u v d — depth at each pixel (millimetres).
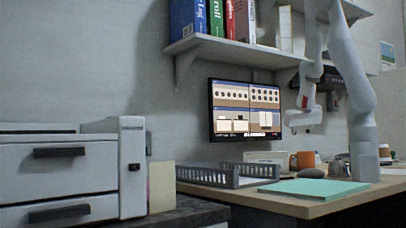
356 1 2465
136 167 761
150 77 1318
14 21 1029
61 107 1098
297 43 1958
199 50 1329
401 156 1970
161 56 1358
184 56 1334
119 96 1230
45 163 643
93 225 719
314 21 1194
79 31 1154
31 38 1056
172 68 1387
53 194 648
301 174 1241
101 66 1195
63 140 671
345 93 2140
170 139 1356
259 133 1583
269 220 851
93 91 1170
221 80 1455
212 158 1488
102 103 1187
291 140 1855
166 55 1373
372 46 2577
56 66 1098
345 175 1219
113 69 1223
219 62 1549
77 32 1149
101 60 1196
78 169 681
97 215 696
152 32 1339
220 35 1264
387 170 1405
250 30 1369
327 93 2123
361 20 2493
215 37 1207
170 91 1373
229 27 1292
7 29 1016
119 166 741
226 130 1452
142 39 1308
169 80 1374
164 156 1332
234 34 1307
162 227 745
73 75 1130
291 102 1880
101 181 709
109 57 1216
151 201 815
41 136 645
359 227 1719
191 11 1211
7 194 600
